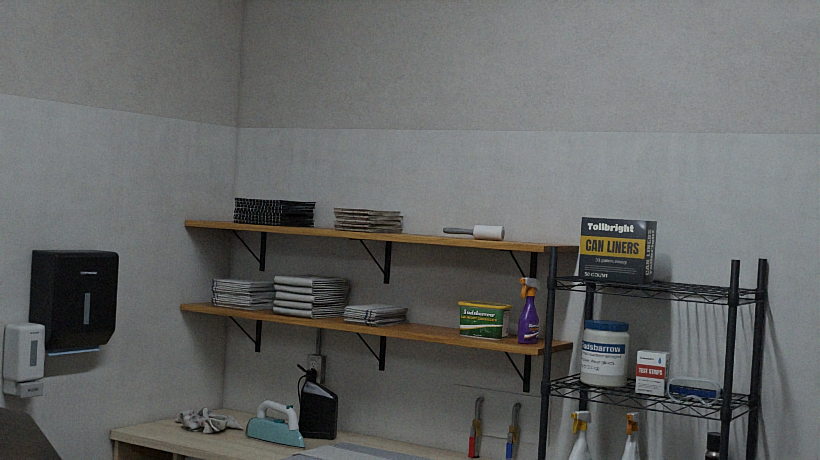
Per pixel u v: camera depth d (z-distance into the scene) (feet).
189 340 14.530
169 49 13.899
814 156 11.101
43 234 12.352
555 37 12.624
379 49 13.896
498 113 12.999
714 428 11.604
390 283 13.760
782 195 11.262
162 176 13.914
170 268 14.139
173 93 14.008
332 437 13.481
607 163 12.265
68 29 12.494
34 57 12.111
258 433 13.197
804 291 11.138
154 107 13.734
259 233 14.877
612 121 12.249
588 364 11.410
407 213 13.639
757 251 11.389
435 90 13.457
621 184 12.176
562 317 12.531
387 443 13.472
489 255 13.031
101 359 13.214
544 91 12.689
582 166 12.421
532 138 12.752
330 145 14.269
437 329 12.976
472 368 13.135
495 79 13.025
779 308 11.266
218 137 14.781
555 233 12.587
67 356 12.758
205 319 14.777
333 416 13.476
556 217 12.583
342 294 13.882
